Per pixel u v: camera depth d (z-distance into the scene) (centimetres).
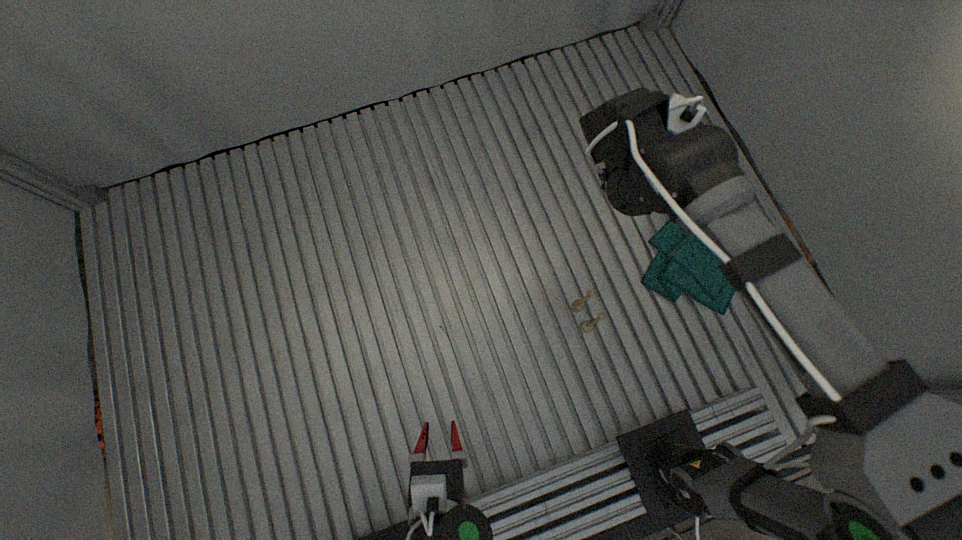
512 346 72.2
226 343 72.6
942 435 23.5
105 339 73.0
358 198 79.8
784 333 25.8
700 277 72.9
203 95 69.9
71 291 72.9
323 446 67.9
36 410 60.7
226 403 70.3
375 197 79.8
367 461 67.2
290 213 80.1
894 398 23.9
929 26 49.1
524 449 67.5
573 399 69.5
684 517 64.9
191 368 71.5
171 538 64.8
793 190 74.7
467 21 74.8
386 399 69.8
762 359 71.0
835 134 64.1
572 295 74.3
